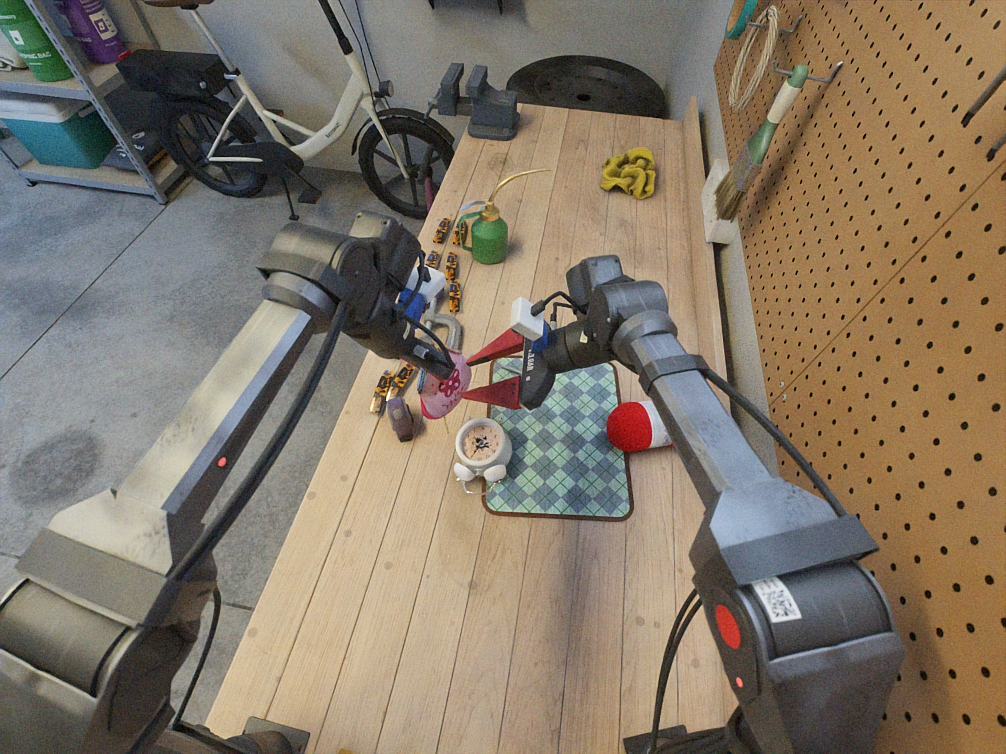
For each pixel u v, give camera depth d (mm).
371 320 420
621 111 1735
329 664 591
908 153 440
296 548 670
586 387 831
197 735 437
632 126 1349
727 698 565
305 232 351
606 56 2046
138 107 2678
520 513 701
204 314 2113
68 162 2544
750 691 263
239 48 2308
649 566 664
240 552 1532
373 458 751
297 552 667
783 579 270
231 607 1440
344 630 613
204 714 1289
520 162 1236
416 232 2457
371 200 2606
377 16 2085
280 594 636
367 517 697
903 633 359
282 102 2493
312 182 2694
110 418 1805
